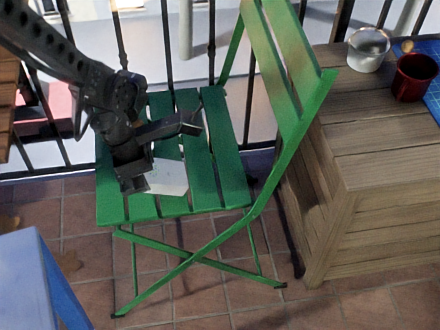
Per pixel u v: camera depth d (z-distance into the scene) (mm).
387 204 1028
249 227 1380
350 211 1015
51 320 533
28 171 1462
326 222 1103
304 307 1321
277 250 1427
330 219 1073
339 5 1169
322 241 1150
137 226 1466
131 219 950
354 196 967
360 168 962
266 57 890
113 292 1335
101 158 1041
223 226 1472
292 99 790
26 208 1496
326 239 1118
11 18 476
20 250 581
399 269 1397
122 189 850
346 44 1202
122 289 1342
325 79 699
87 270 1373
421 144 1005
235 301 1328
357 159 976
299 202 1321
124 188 850
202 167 1032
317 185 1146
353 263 1261
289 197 1421
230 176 1019
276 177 884
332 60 1163
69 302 734
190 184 1005
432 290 1360
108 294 1331
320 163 1104
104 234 1446
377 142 1005
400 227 1132
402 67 1083
